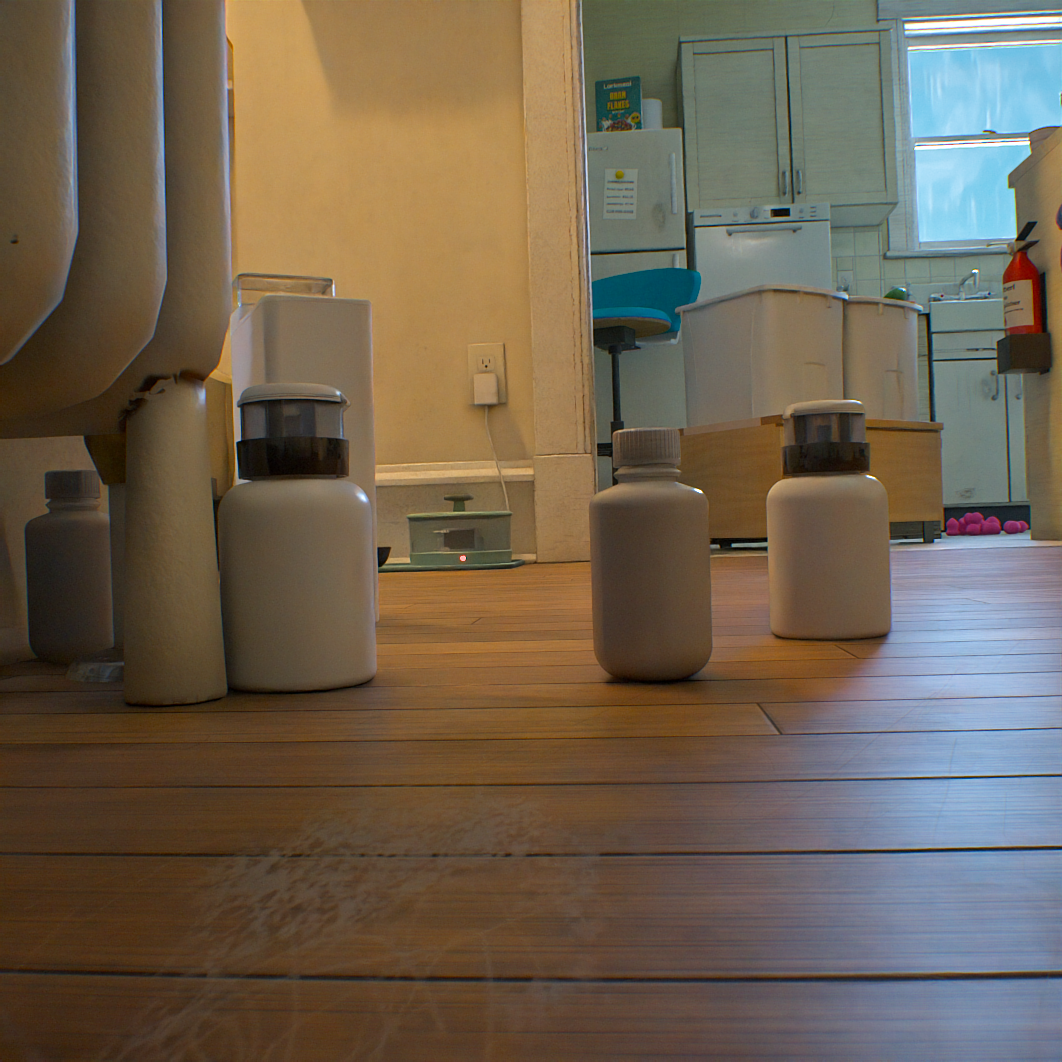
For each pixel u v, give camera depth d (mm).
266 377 732
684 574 418
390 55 2046
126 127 341
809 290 2393
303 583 425
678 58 4746
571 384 1999
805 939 157
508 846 210
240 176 2074
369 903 179
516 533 2018
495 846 210
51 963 156
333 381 746
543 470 2000
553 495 1998
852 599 548
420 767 284
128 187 342
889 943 154
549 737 320
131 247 342
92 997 144
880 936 157
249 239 2073
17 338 295
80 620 545
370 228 2052
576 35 1994
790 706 359
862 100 4533
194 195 402
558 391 2001
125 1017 138
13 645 568
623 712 359
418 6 2040
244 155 2073
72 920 174
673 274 4017
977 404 4242
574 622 712
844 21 4869
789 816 224
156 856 209
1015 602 750
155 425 404
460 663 508
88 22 338
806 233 4329
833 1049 124
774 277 4342
